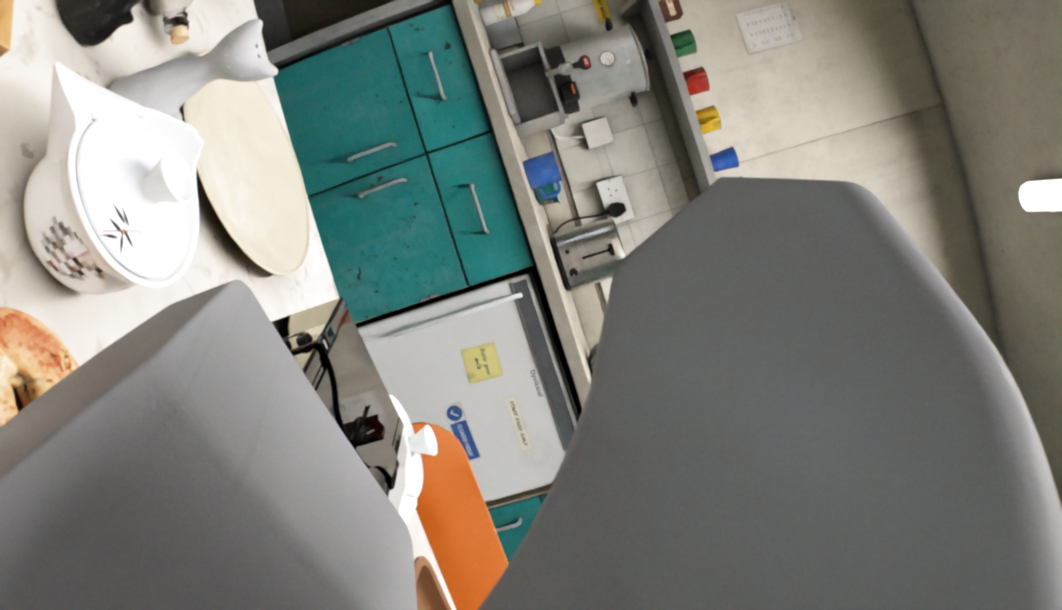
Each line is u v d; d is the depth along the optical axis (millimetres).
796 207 59
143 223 298
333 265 1734
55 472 54
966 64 1998
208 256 465
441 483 774
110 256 275
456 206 1708
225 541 73
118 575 59
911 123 2243
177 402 69
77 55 354
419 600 640
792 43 2228
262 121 597
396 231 1720
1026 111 1769
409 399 1787
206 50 495
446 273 1728
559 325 1711
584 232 1924
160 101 382
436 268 1727
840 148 2263
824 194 61
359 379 437
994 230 2158
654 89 2262
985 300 2302
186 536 68
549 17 2239
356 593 94
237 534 75
